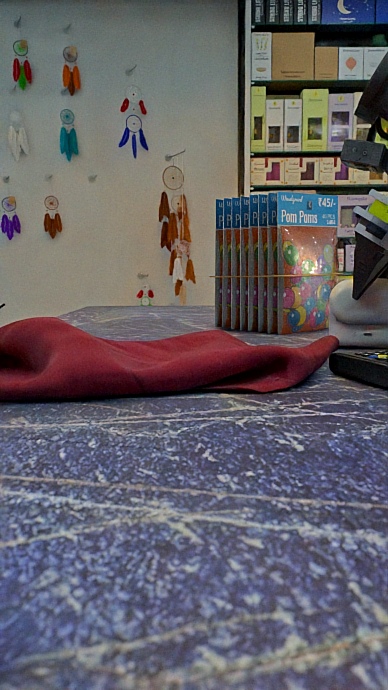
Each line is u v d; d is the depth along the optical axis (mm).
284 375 425
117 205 2953
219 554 182
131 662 132
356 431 316
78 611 152
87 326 905
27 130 2903
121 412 362
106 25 2834
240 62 3025
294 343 684
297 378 423
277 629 144
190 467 261
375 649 136
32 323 451
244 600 156
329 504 219
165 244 2979
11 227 2936
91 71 2863
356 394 408
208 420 341
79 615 150
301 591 160
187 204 2951
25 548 186
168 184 2937
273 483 241
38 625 146
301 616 149
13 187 2942
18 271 3001
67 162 2924
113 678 127
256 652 135
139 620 148
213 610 152
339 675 127
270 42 2739
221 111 2888
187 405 379
